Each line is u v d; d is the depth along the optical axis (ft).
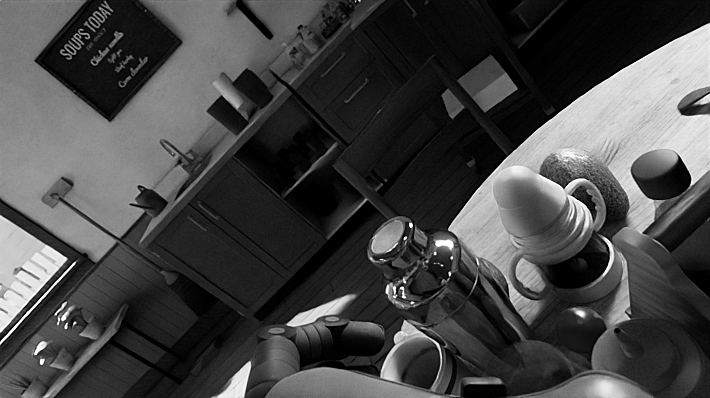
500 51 7.040
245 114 7.867
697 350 0.717
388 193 3.691
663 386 0.711
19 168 8.475
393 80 7.605
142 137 8.793
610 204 1.522
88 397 10.396
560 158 1.623
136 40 8.175
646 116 1.831
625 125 1.884
